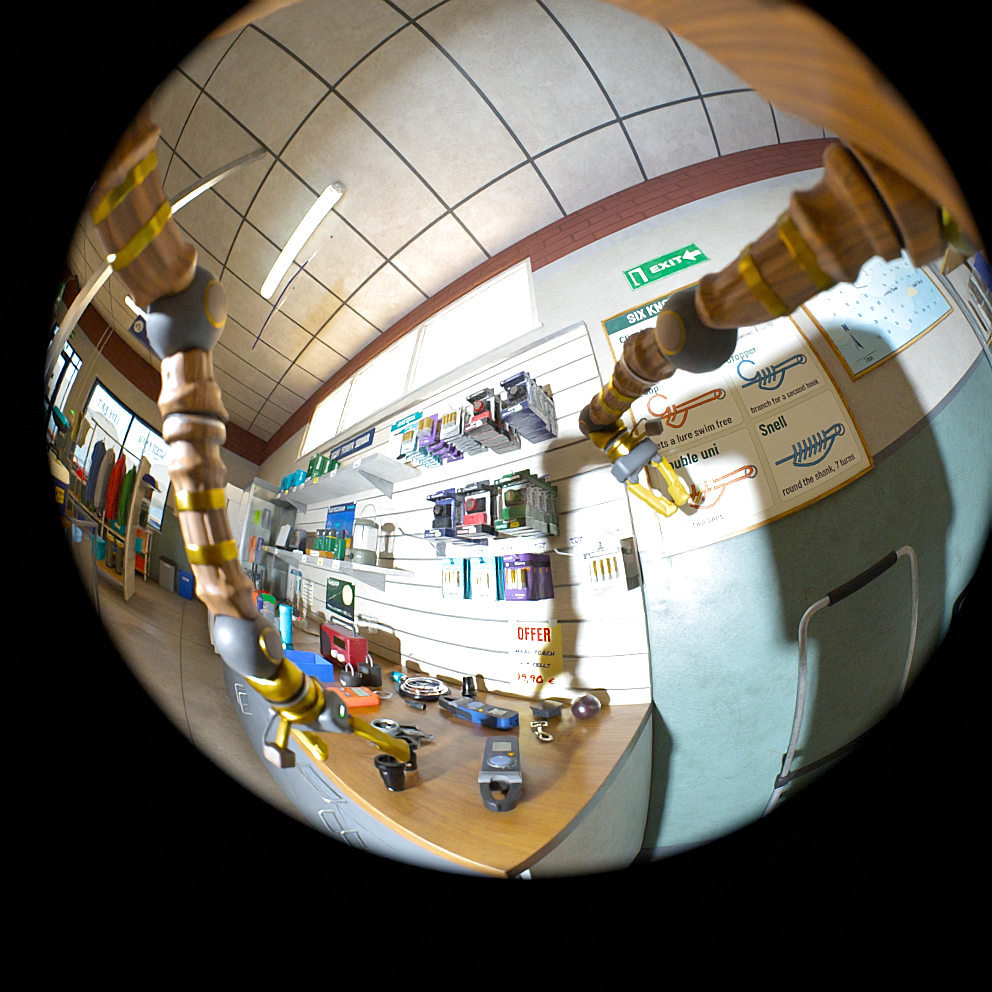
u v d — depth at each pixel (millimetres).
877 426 382
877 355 424
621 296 1094
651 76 872
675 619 504
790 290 150
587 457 821
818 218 98
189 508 110
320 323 2217
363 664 525
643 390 395
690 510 617
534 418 817
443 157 1320
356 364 2439
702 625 461
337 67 649
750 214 914
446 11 512
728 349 244
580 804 95
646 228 1224
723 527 551
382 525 1146
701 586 515
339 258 1759
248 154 789
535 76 940
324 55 536
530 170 1439
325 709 116
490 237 1808
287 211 1341
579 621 599
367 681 481
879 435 371
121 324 1156
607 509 716
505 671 590
